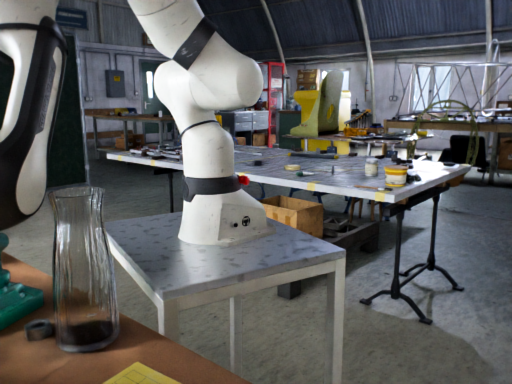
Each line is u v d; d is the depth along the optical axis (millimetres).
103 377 529
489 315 2527
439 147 10054
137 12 791
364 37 10176
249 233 989
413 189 2275
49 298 735
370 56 10178
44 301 725
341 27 10356
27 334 606
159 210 4844
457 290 2846
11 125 493
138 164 8156
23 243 3772
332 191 2317
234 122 9220
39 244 3745
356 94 11152
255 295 2766
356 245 3284
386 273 3114
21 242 3798
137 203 5166
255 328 2376
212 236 939
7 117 497
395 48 9865
